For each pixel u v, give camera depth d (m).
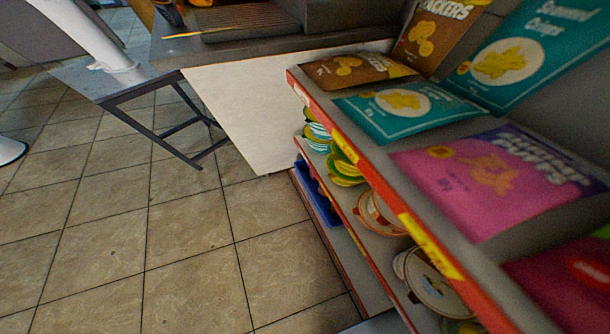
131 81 0.634
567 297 0.140
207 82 0.430
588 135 0.258
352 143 0.276
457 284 0.185
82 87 0.613
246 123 0.600
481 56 0.290
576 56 0.220
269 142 0.746
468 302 0.181
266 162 0.901
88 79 0.646
